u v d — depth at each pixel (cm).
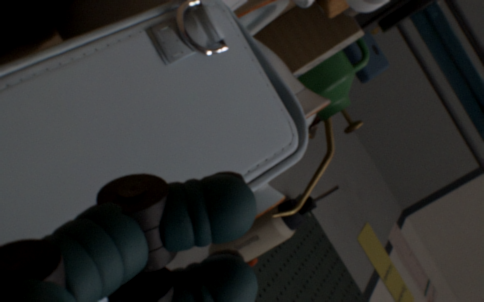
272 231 118.0
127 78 22.0
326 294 161.1
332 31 66.1
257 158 23.8
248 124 24.1
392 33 243.3
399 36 243.0
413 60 243.1
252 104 24.4
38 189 19.3
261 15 44.6
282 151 24.5
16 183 19.0
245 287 16.0
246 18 44.7
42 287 13.4
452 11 89.6
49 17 28.0
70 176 19.9
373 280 196.5
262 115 24.5
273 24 66.6
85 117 20.7
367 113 249.0
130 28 22.6
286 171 185.1
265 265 144.9
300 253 160.7
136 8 26.2
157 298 15.5
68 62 21.0
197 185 15.6
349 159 231.4
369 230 213.1
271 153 24.2
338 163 220.8
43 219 19.1
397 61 244.3
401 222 243.2
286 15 66.4
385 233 224.1
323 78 96.1
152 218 15.2
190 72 23.4
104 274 14.5
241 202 15.6
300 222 118.2
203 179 15.9
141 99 22.0
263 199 41.6
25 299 13.1
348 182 219.6
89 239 14.5
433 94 243.3
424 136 246.0
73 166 20.1
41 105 20.1
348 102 99.0
